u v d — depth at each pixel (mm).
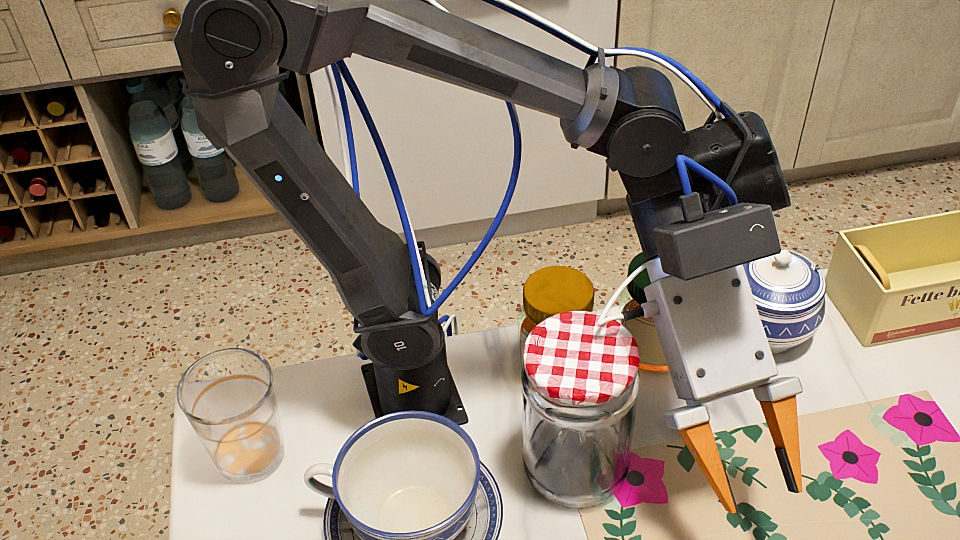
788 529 731
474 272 2074
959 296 841
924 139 2158
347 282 694
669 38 1825
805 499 750
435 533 665
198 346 1942
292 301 2029
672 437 801
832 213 2173
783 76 1956
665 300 649
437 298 755
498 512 735
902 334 863
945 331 875
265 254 2144
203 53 544
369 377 858
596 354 674
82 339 1969
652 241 665
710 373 643
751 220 578
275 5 526
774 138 2061
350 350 1918
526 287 798
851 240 884
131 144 2147
